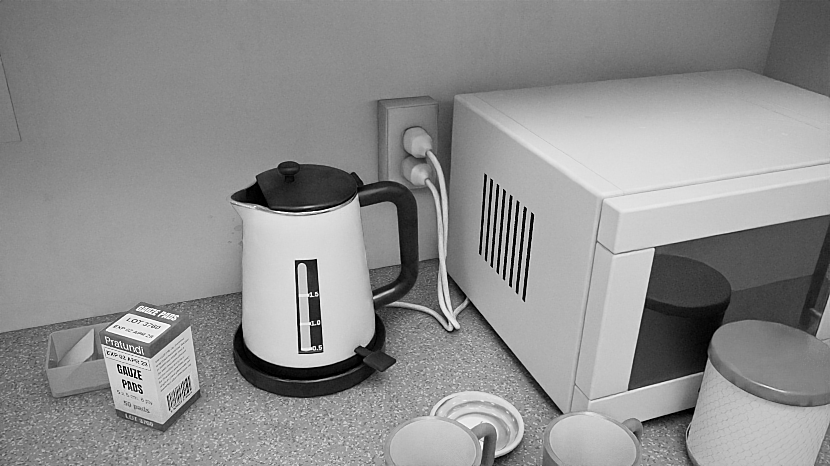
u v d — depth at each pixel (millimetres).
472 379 825
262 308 773
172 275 950
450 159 1024
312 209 724
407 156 950
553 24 988
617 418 727
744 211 660
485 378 827
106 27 793
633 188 646
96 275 913
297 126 921
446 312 904
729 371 637
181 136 875
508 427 738
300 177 772
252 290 777
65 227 873
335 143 950
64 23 777
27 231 859
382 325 879
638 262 640
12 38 766
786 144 755
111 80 819
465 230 926
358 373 806
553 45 1002
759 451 642
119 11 791
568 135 769
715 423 666
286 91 896
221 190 923
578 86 941
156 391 716
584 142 750
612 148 736
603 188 644
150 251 924
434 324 922
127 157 863
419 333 904
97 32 792
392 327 915
